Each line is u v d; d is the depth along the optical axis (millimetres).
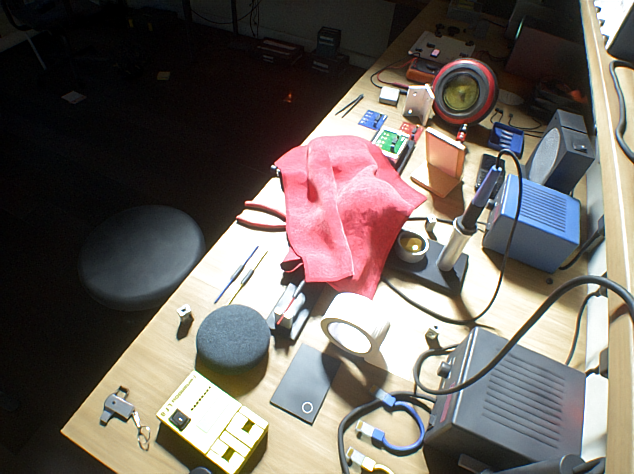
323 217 598
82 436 424
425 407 478
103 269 917
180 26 3115
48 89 2403
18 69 2561
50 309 1427
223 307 510
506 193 617
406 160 778
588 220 724
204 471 394
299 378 488
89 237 977
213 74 2621
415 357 520
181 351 502
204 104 2374
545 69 1038
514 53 1048
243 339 477
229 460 402
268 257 609
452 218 694
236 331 482
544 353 536
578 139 628
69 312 1427
